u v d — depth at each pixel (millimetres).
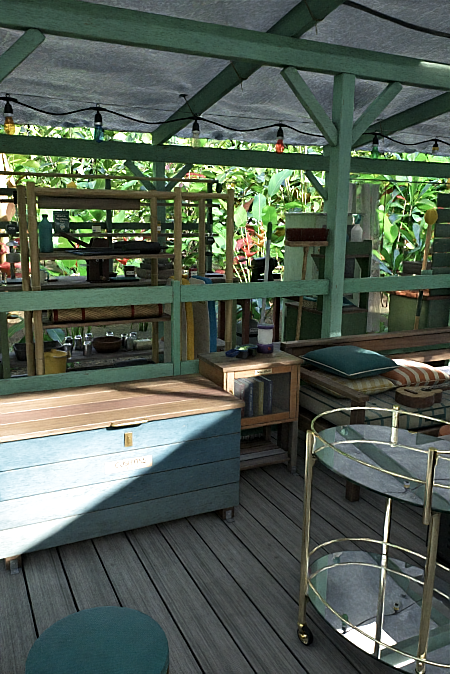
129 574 2236
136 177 4859
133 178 4848
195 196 3047
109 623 1437
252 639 1901
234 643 1882
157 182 5068
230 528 2578
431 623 1748
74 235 4652
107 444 2319
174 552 2399
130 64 3454
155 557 2349
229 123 4860
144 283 4537
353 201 6107
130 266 4735
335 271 3415
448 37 3258
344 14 3029
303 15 2920
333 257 3393
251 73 3506
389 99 3373
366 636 1620
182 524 2603
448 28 3161
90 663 1307
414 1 2858
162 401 2545
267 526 2596
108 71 3496
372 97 4217
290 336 3919
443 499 1489
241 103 4284
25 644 1864
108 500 2368
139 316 3071
